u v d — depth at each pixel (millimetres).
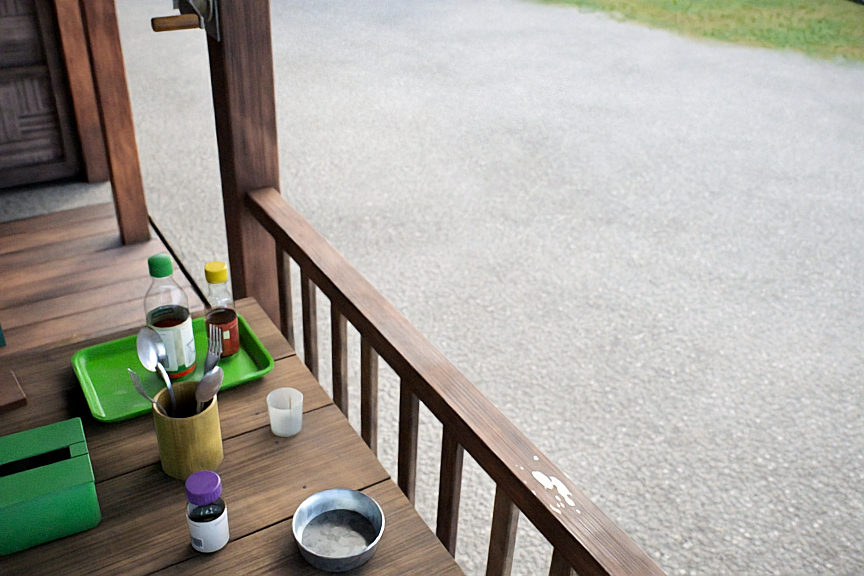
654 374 2523
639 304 2872
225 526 948
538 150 4088
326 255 1456
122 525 987
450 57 5465
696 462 2193
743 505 2065
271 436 1133
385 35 5886
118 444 1107
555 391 2431
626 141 4248
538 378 2482
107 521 991
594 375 2506
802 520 2029
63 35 3206
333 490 1010
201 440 1032
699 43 6063
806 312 2872
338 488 1012
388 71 5134
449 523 1253
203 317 1342
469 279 2972
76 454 976
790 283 3044
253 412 1175
